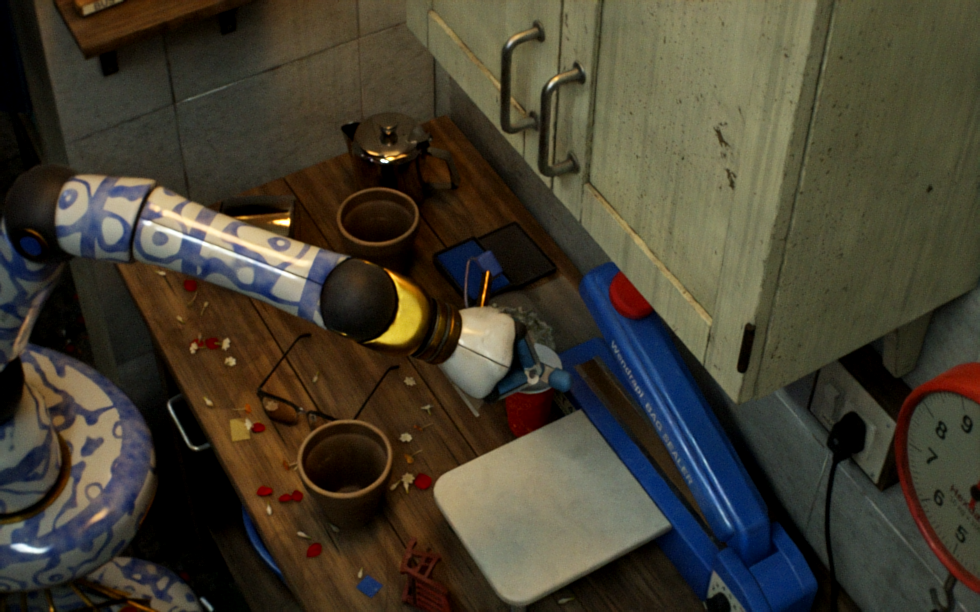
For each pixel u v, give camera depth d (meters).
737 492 1.637
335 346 1.976
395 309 1.392
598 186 1.321
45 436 1.714
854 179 1.098
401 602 1.714
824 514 1.735
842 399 1.530
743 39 1.038
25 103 2.197
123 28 1.773
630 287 1.677
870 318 1.257
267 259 1.353
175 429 2.327
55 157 2.120
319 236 2.115
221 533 2.490
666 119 1.174
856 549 1.697
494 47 1.406
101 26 1.775
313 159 2.273
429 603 1.686
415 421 1.896
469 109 2.231
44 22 1.845
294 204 2.002
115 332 2.271
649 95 1.183
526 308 2.035
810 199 1.082
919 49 1.035
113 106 1.995
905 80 1.051
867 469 1.537
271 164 2.231
